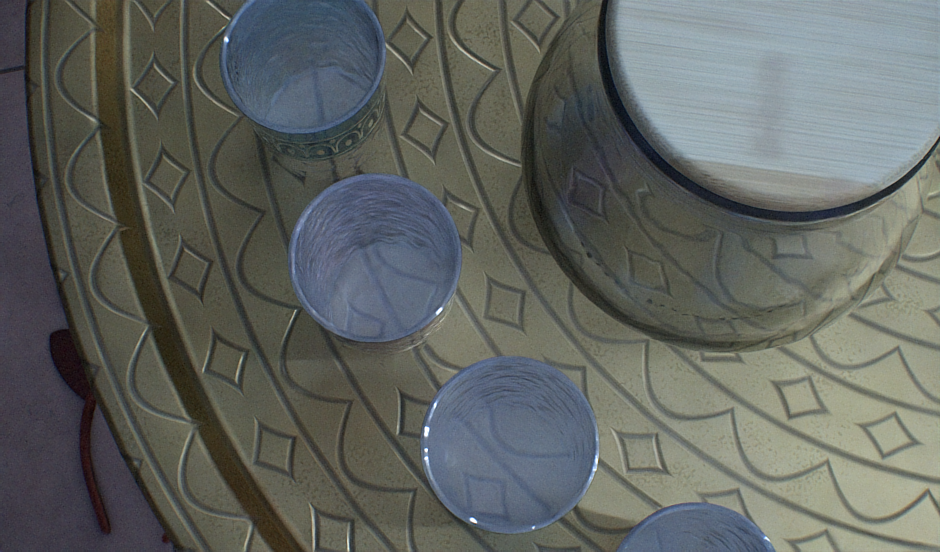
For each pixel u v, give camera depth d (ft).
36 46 1.832
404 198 1.649
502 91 1.895
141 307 1.765
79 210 1.786
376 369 1.814
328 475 1.785
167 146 1.880
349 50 1.807
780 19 1.359
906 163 1.329
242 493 1.732
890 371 1.812
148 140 1.882
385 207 1.695
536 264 1.844
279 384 1.811
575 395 1.551
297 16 1.749
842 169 1.326
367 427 1.798
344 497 1.779
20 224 3.498
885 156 1.329
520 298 1.834
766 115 1.337
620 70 1.350
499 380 1.642
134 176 1.865
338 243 1.749
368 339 1.606
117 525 3.335
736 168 1.326
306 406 1.804
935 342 1.820
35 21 1.839
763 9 1.361
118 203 1.807
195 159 1.876
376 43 1.672
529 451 1.791
